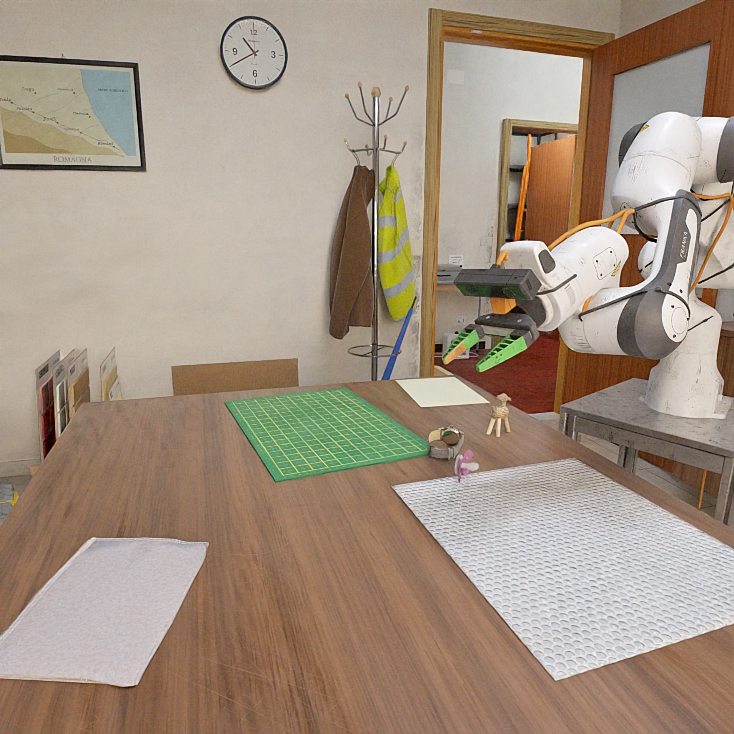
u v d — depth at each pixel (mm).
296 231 2693
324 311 2829
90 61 2262
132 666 480
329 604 573
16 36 2181
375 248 2565
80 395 2337
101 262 2477
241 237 2626
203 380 2700
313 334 2842
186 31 2352
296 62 2508
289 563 645
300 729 426
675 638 517
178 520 740
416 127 2737
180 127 2437
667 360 1207
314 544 685
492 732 423
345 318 2509
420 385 1394
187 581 601
